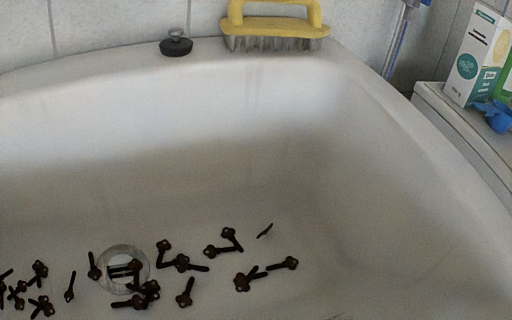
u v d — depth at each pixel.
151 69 0.331
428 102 0.477
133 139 0.375
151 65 0.335
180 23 0.394
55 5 0.293
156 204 0.465
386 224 0.351
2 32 0.272
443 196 0.266
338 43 0.466
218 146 0.437
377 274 0.368
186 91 0.361
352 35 0.512
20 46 0.302
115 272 0.412
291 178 0.534
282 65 0.389
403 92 0.677
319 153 0.477
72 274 0.352
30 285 0.337
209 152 0.438
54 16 0.303
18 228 0.377
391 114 0.330
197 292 0.403
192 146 0.419
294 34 0.381
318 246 0.481
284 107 0.435
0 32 0.270
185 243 0.462
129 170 0.403
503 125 0.392
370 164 0.371
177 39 0.355
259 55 0.383
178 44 0.355
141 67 0.329
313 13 0.386
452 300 0.243
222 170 0.471
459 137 0.423
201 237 0.475
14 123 0.281
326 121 0.443
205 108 0.388
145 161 0.404
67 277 0.371
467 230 0.236
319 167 0.484
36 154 0.322
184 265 0.427
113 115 0.341
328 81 0.410
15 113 0.275
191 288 0.404
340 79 0.398
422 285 0.291
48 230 0.403
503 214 0.223
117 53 0.354
